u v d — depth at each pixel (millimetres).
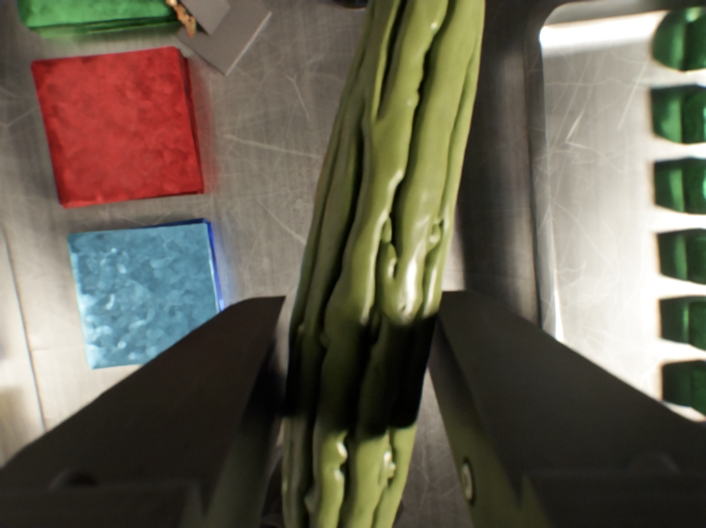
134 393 83
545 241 250
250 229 275
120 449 69
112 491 53
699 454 64
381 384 98
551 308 255
